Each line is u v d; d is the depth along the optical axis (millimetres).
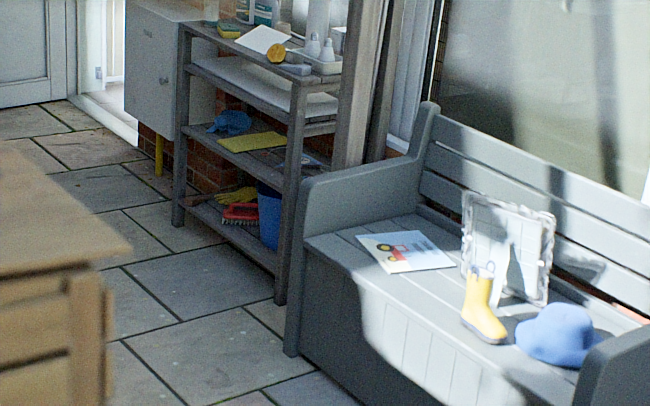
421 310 2724
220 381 3105
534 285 2770
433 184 3250
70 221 1409
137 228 4042
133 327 3347
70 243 1342
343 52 3112
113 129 5051
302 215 3058
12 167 1565
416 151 3253
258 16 3742
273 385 3111
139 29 4160
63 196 1487
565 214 2853
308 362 3248
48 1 5119
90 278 1337
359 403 3065
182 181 4003
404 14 3385
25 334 1310
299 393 3083
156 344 3266
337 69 3313
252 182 4268
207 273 3746
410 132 3468
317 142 3850
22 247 1310
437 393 2732
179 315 3446
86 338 1371
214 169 4302
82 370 1388
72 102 5373
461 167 3148
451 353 2657
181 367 3156
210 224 3851
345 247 3041
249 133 3897
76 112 5238
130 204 4252
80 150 4758
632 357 2309
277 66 3333
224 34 3606
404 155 3280
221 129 3861
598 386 2267
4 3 4975
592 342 2586
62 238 1353
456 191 3173
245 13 3812
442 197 3223
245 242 3716
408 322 2777
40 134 4901
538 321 2588
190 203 3959
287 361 3241
